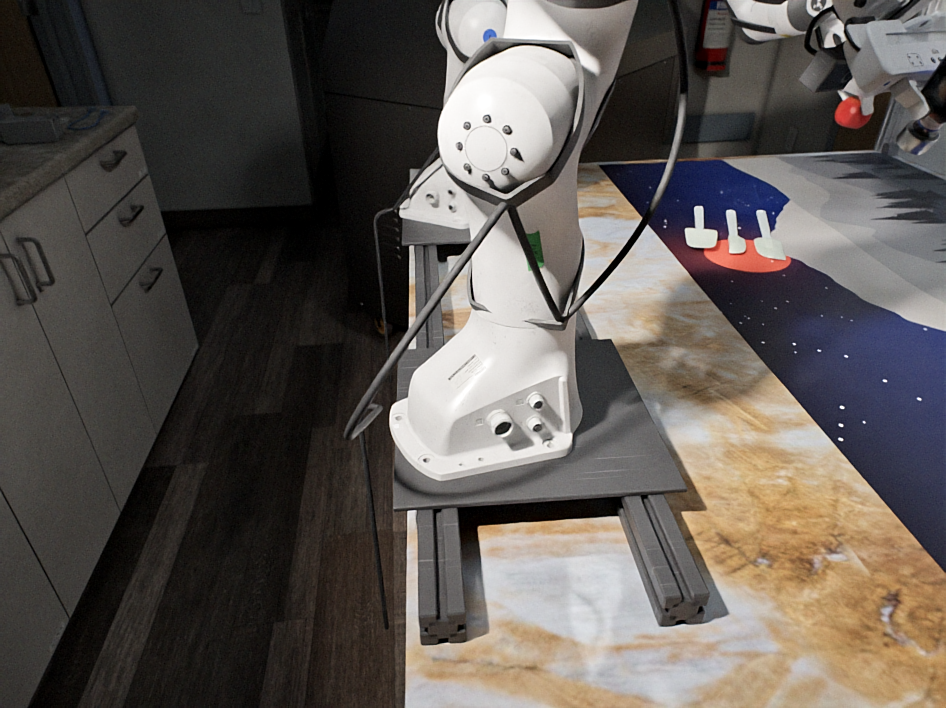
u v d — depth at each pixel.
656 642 0.562
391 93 1.939
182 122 3.269
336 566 1.621
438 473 0.662
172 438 2.049
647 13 2.385
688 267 1.197
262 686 1.367
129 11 3.003
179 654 1.431
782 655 0.552
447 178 1.243
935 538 0.657
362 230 2.274
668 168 0.605
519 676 0.537
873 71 0.760
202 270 3.099
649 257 1.239
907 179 1.598
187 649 1.441
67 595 1.385
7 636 1.190
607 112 2.252
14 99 2.902
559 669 0.542
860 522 0.675
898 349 0.952
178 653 1.433
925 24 0.800
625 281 1.153
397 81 1.907
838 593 0.603
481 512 0.690
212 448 2.006
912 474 0.733
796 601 0.596
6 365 1.234
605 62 0.566
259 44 3.128
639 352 0.954
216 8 3.034
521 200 0.513
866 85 0.770
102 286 1.631
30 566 1.266
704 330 1.006
